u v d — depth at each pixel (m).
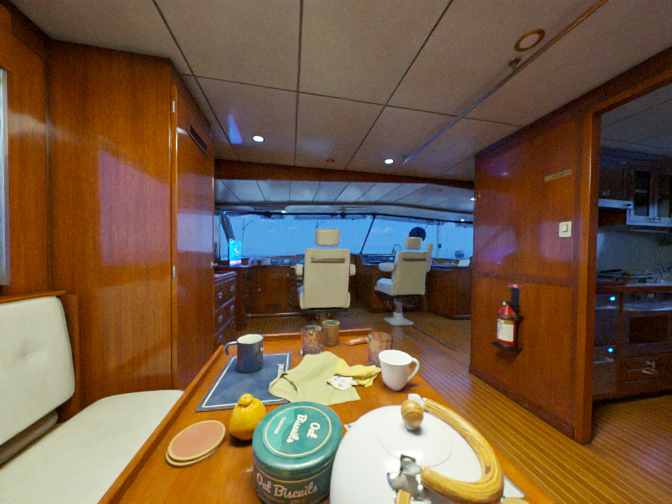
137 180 1.093
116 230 1.080
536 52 0.999
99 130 1.058
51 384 0.878
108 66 1.060
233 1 0.860
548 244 1.507
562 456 1.250
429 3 0.860
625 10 0.877
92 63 1.048
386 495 0.241
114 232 1.079
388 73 1.191
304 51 1.068
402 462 0.250
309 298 2.443
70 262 1.047
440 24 0.937
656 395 1.820
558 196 1.452
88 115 1.049
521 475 0.381
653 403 1.719
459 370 2.189
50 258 1.024
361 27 0.953
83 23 0.949
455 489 0.226
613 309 1.635
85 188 1.052
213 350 1.695
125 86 1.075
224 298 1.990
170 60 1.117
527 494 0.350
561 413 1.429
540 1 0.850
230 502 0.335
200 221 1.445
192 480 0.367
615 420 1.533
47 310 0.902
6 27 0.816
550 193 1.497
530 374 1.614
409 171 2.554
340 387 0.616
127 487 0.351
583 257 1.322
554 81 1.233
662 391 1.847
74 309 1.005
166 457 0.402
